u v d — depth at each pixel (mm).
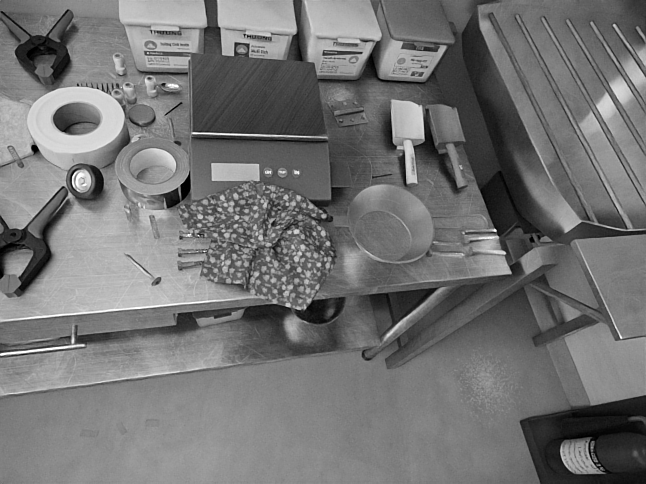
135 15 831
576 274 1682
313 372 1585
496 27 1097
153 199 775
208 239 803
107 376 1236
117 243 762
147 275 739
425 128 1055
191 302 744
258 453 1429
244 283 755
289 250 806
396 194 892
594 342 1623
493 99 994
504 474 1568
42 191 776
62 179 794
